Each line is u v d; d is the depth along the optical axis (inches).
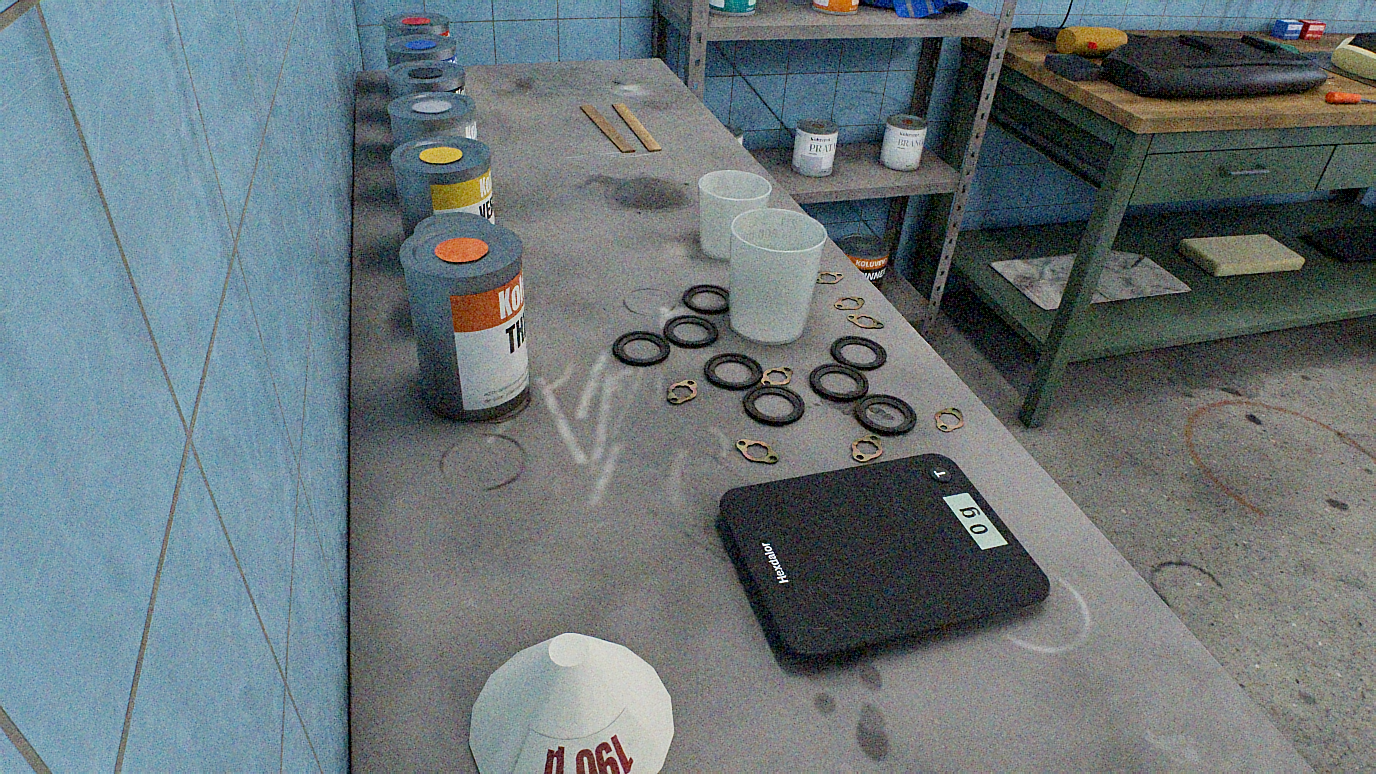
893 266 104.77
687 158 51.89
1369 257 105.72
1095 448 87.69
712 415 31.83
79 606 7.67
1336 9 103.30
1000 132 99.48
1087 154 79.51
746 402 32.23
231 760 11.45
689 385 33.11
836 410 32.48
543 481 28.50
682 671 22.86
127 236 10.33
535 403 31.84
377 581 24.71
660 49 82.08
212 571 11.98
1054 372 85.53
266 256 19.32
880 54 89.14
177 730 9.64
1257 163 76.90
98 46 10.01
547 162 50.28
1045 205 108.18
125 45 11.03
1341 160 80.13
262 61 21.95
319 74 36.27
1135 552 75.93
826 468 29.78
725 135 55.43
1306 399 97.04
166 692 9.50
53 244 8.17
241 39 19.36
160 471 10.43
